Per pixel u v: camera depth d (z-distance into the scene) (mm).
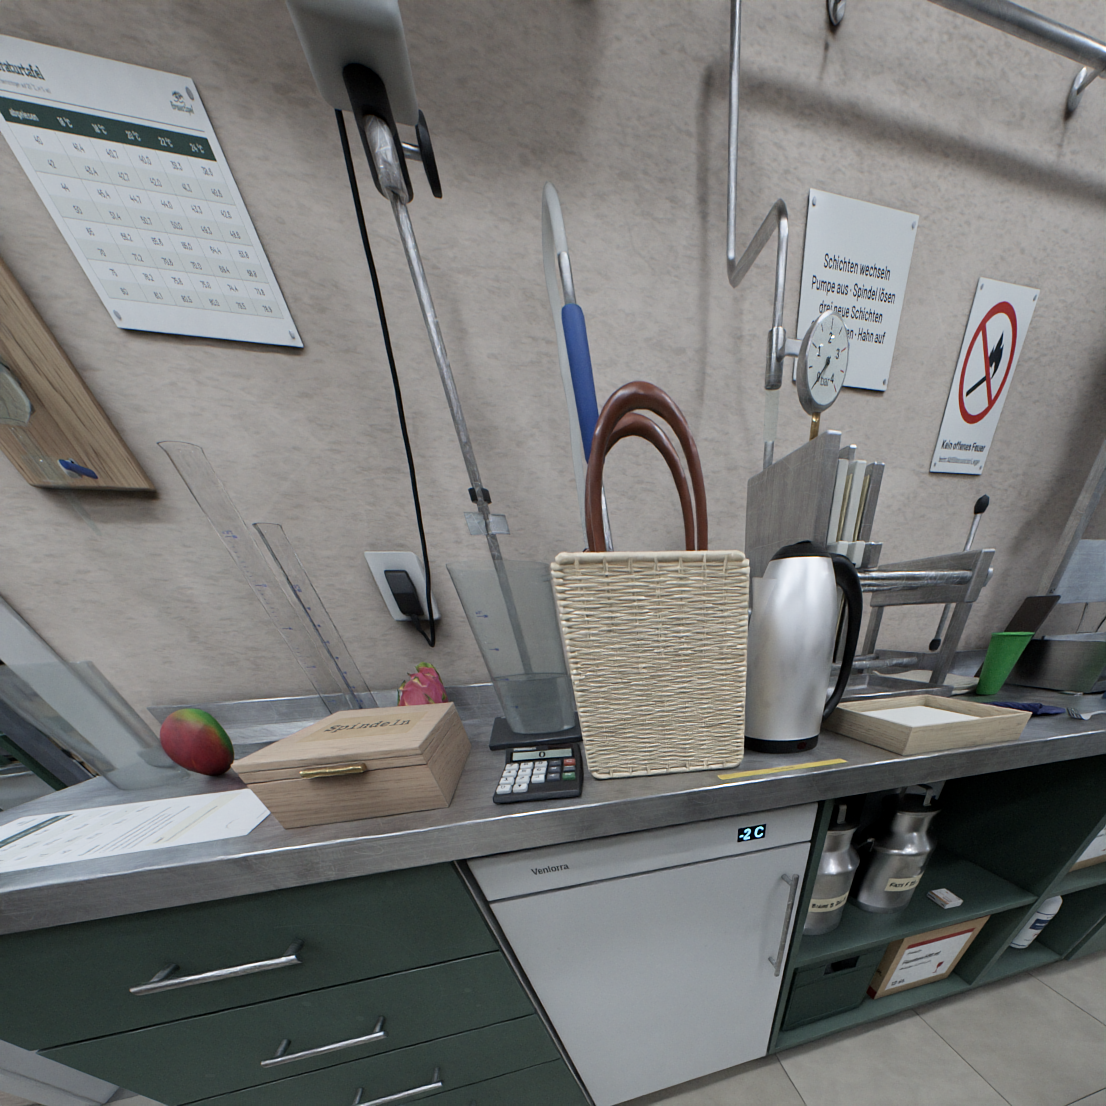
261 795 368
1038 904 1034
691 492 710
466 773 524
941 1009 1360
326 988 498
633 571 358
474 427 591
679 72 470
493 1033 655
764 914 702
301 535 606
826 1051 1243
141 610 605
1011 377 741
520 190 486
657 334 588
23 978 380
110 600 590
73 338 461
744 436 685
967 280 648
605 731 447
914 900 1016
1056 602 839
